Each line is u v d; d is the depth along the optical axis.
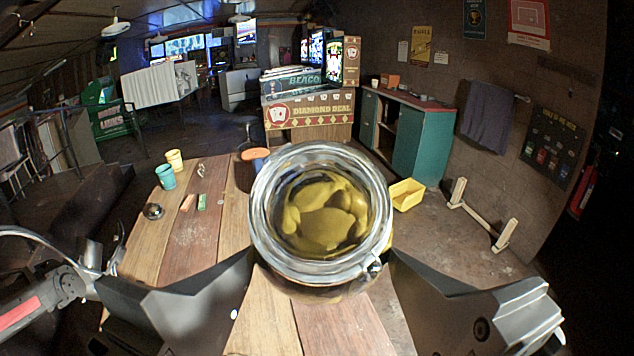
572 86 0.663
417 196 1.968
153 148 3.360
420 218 1.855
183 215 0.774
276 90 3.581
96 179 1.616
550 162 0.980
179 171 1.078
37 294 0.081
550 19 0.616
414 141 2.010
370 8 2.951
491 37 1.259
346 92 2.960
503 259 1.327
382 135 2.842
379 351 0.379
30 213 0.812
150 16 3.195
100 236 1.480
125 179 2.253
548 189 1.029
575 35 0.466
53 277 0.126
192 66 4.820
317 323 0.450
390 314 1.115
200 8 3.848
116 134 4.108
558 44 0.653
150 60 5.716
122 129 4.118
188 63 4.747
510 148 1.374
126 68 4.520
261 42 6.164
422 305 0.075
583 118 0.633
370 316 0.461
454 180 2.095
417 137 1.956
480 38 1.376
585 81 0.526
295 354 0.381
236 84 4.885
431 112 1.795
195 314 0.062
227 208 0.823
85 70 3.607
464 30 1.515
